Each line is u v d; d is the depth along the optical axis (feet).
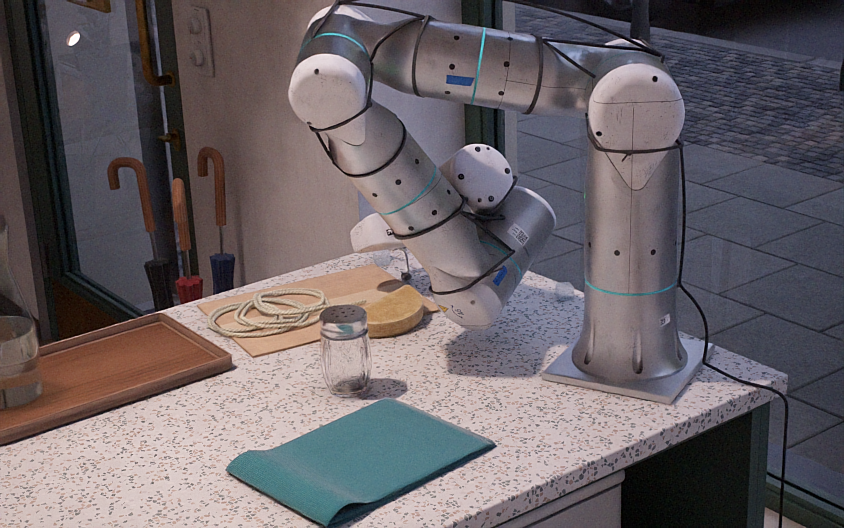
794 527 8.004
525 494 5.614
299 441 6.020
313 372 6.701
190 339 7.047
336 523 5.431
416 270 7.856
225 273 10.491
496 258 6.734
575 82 6.261
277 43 9.568
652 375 6.363
